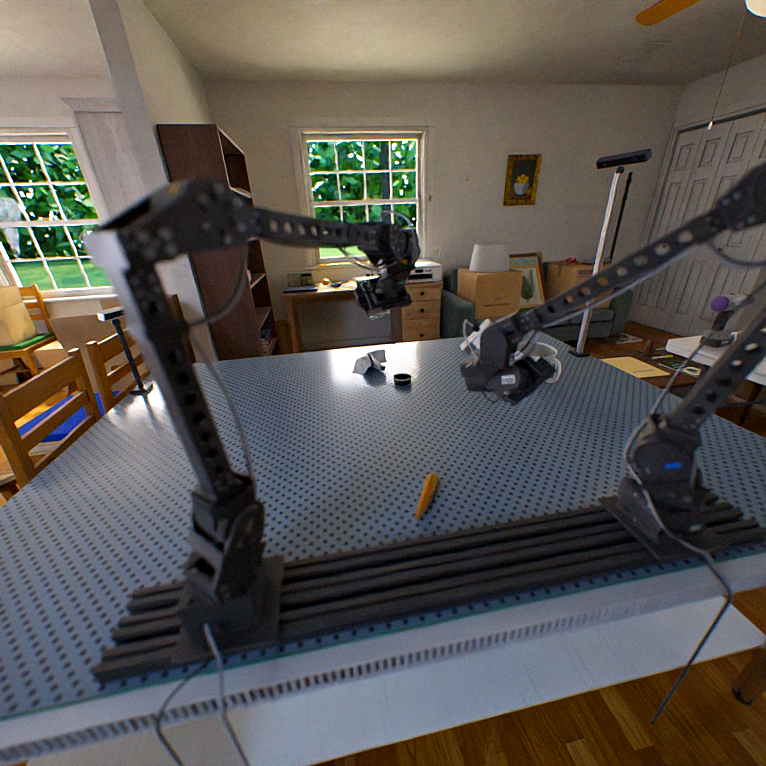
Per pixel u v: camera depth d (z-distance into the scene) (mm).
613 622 980
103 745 791
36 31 2058
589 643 934
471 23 2176
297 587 548
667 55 2772
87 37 2141
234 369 1489
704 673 1051
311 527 692
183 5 1877
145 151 1808
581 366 1361
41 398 1104
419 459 874
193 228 331
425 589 536
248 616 483
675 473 550
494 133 3338
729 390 493
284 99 2945
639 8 2107
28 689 466
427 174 3369
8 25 1990
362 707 832
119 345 1530
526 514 699
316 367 1470
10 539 699
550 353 1257
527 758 902
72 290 3302
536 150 3469
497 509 714
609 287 533
